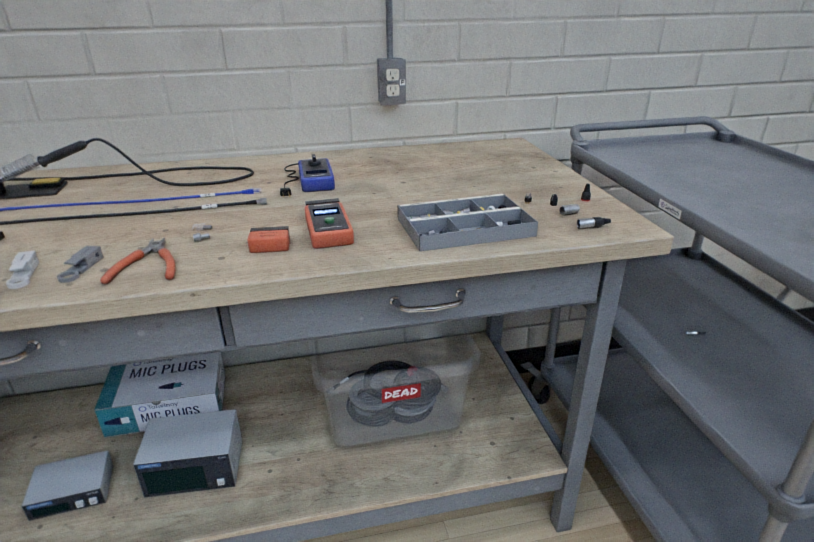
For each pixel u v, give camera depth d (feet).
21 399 5.323
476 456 4.675
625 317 4.817
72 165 4.683
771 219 3.603
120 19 4.273
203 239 3.417
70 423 5.039
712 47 5.458
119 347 3.150
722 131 5.183
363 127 5.072
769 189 4.087
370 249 3.284
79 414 5.140
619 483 4.761
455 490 4.383
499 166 4.643
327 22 4.600
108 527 4.097
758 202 3.864
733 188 4.109
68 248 3.316
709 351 4.386
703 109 5.760
